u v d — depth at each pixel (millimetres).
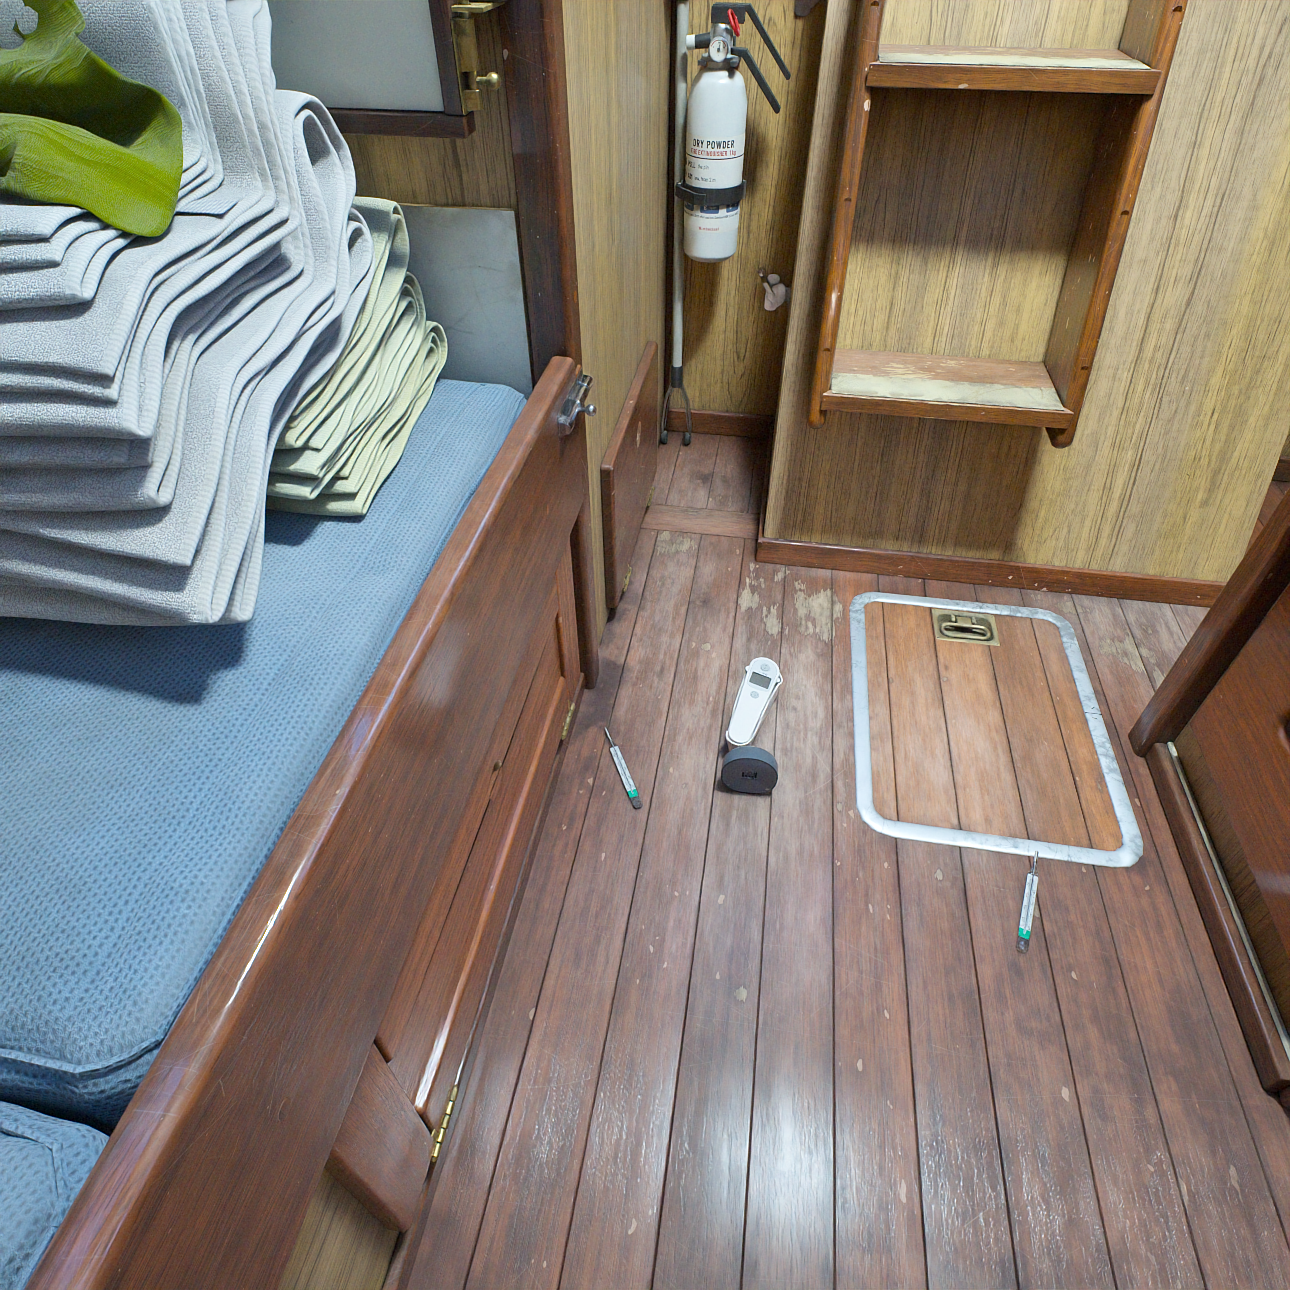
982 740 998
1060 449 1133
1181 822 883
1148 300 1050
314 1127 392
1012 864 873
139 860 378
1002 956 800
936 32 979
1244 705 801
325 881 374
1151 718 950
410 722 452
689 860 878
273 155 490
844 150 935
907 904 840
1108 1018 756
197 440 425
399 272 655
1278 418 1077
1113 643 1122
